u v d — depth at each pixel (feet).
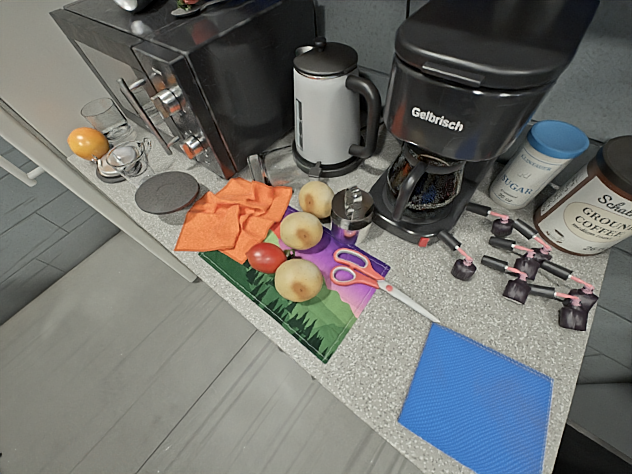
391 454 3.424
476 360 1.267
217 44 1.396
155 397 3.945
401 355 1.330
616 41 1.214
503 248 1.538
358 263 1.604
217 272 1.640
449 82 0.887
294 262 1.399
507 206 1.726
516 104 0.859
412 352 1.333
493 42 0.854
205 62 1.395
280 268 1.403
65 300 4.870
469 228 1.685
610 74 1.301
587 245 1.441
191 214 1.858
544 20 0.915
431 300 1.463
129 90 1.548
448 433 1.127
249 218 1.791
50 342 4.477
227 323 4.457
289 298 1.394
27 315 4.762
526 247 1.591
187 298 4.737
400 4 1.646
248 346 4.243
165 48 1.349
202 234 1.791
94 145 2.108
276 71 1.807
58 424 3.834
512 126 0.938
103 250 5.400
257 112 1.860
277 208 1.862
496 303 1.431
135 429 3.747
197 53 1.339
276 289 1.552
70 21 1.664
